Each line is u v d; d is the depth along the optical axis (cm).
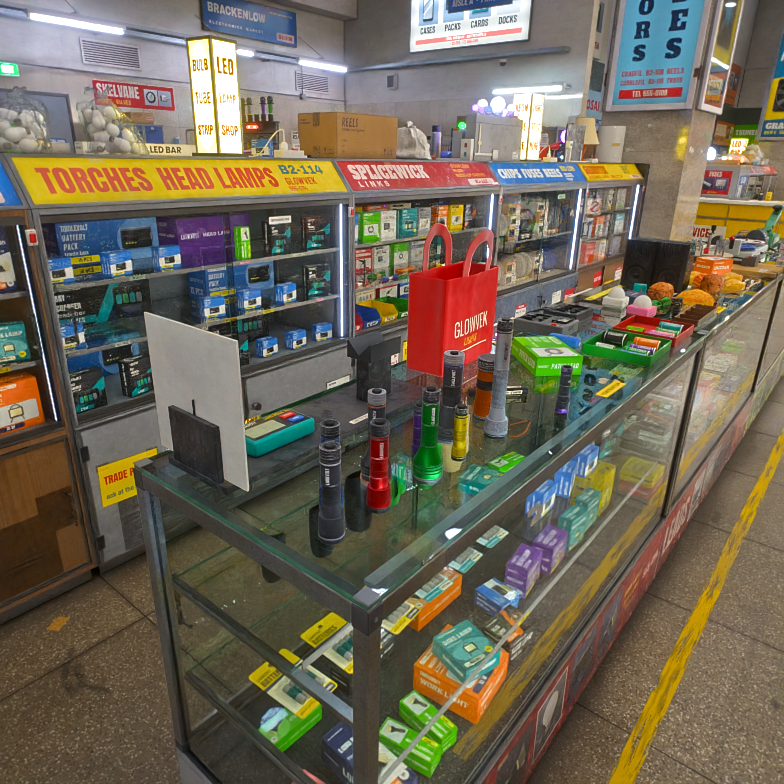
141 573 214.4
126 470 204.4
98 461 195.8
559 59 937.9
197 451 87.5
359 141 282.8
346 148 277.9
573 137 459.3
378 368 115.4
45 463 184.9
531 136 401.7
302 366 258.0
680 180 530.7
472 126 349.2
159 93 929.7
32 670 173.6
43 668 174.3
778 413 363.1
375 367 114.6
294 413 102.6
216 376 80.7
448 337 132.5
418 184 295.2
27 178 167.4
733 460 304.5
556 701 141.6
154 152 245.3
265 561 76.8
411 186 290.4
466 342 139.7
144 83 909.1
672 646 186.7
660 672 177.1
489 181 345.0
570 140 456.6
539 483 97.2
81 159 181.0
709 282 224.6
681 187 537.4
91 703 163.6
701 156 562.9
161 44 914.4
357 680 70.7
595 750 153.3
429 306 131.3
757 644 188.1
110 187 183.1
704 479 242.0
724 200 804.8
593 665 164.0
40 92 806.0
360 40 1162.6
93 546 203.7
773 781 146.4
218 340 78.0
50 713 160.4
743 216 797.5
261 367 242.5
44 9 732.6
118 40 865.9
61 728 156.3
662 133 529.8
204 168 210.8
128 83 890.5
